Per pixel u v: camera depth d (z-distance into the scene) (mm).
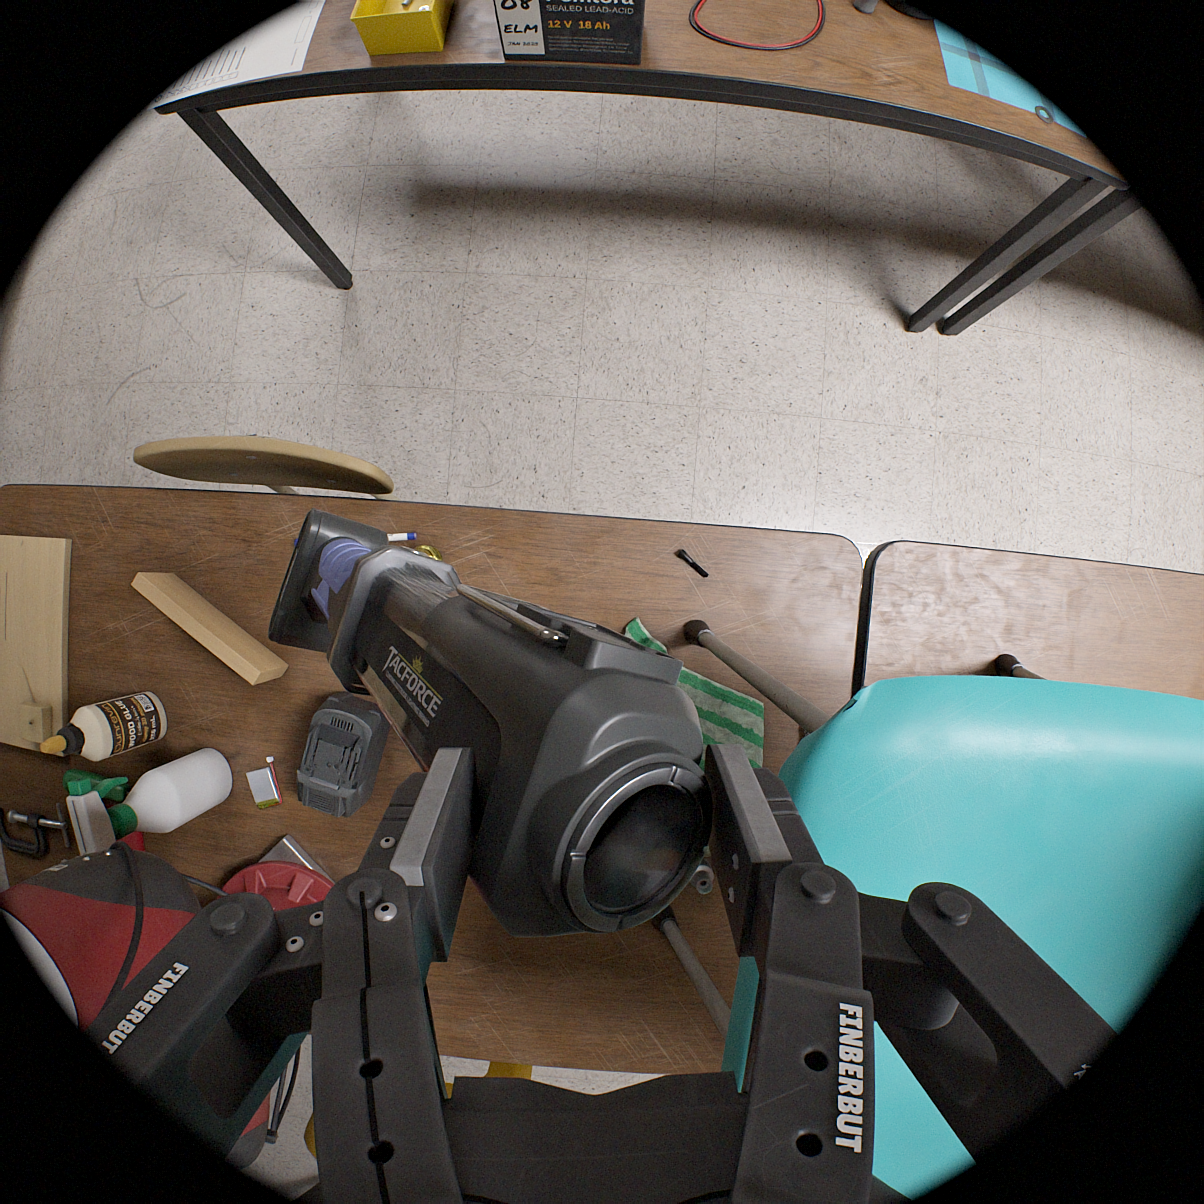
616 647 115
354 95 1402
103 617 710
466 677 136
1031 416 1420
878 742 294
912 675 705
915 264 1409
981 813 298
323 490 1440
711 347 1421
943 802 296
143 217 1417
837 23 674
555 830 99
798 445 1428
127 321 1428
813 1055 55
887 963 76
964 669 704
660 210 1410
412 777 117
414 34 647
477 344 1425
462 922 719
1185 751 302
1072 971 314
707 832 115
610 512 1437
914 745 293
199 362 1431
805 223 1408
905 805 296
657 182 1407
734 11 676
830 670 705
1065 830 304
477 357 1426
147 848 720
